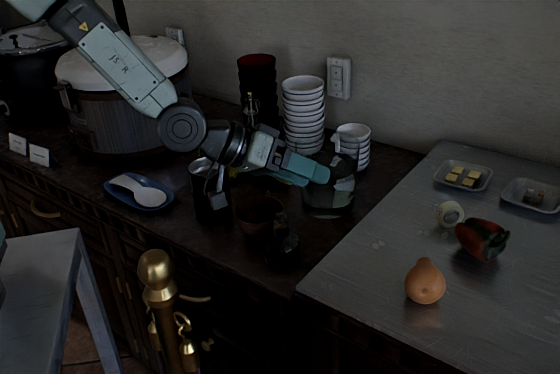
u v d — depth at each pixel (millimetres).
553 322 845
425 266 879
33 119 1829
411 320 864
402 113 1459
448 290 920
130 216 1277
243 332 1252
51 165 1527
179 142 729
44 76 1712
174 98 717
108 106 1404
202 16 1769
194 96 1937
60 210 1611
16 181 1728
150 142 1484
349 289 935
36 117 1787
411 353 893
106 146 1471
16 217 1893
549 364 776
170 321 936
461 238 978
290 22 1556
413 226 1085
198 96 1935
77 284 1236
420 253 1010
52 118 1828
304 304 1080
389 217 1117
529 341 815
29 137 1702
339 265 992
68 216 1593
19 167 1566
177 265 1300
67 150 1606
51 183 1472
